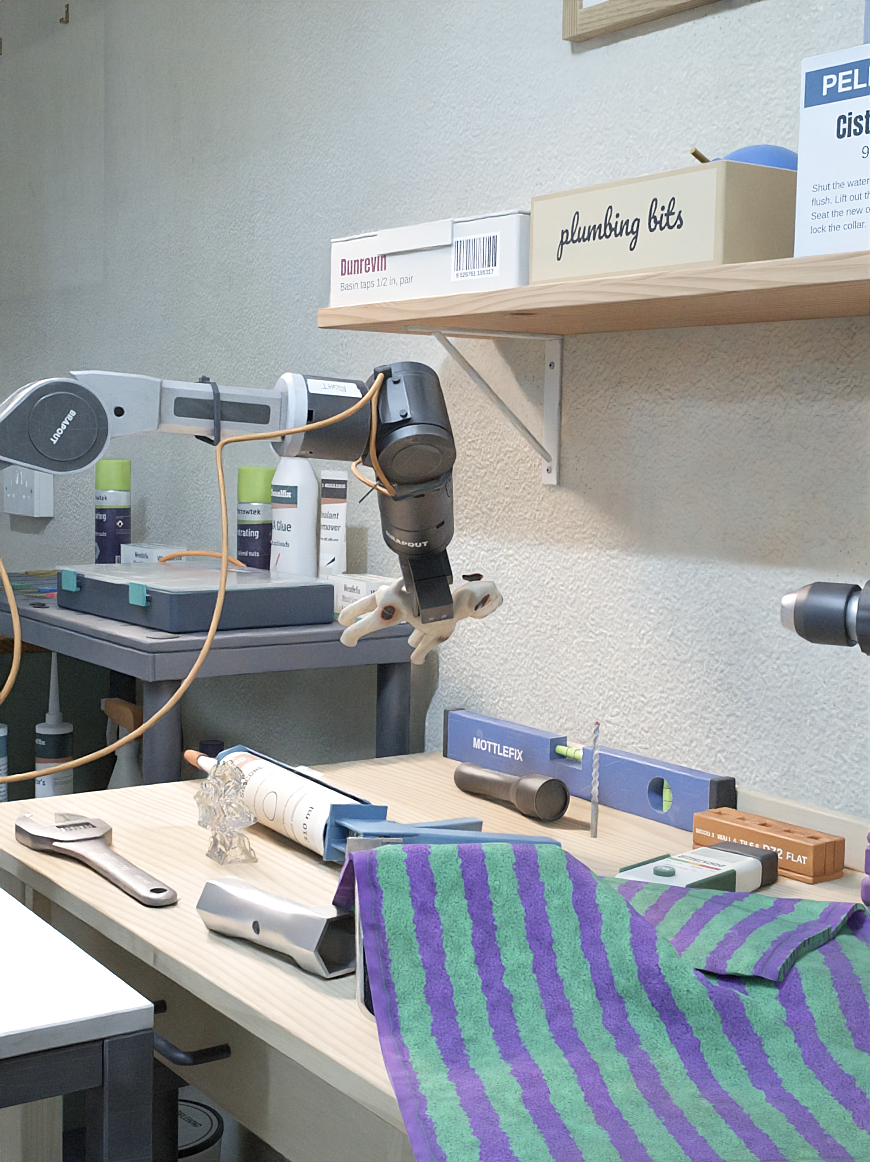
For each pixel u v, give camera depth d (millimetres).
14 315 2821
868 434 1276
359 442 1100
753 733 1389
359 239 1504
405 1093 799
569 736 1595
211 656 1587
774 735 1369
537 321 1406
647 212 1182
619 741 1534
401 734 1741
